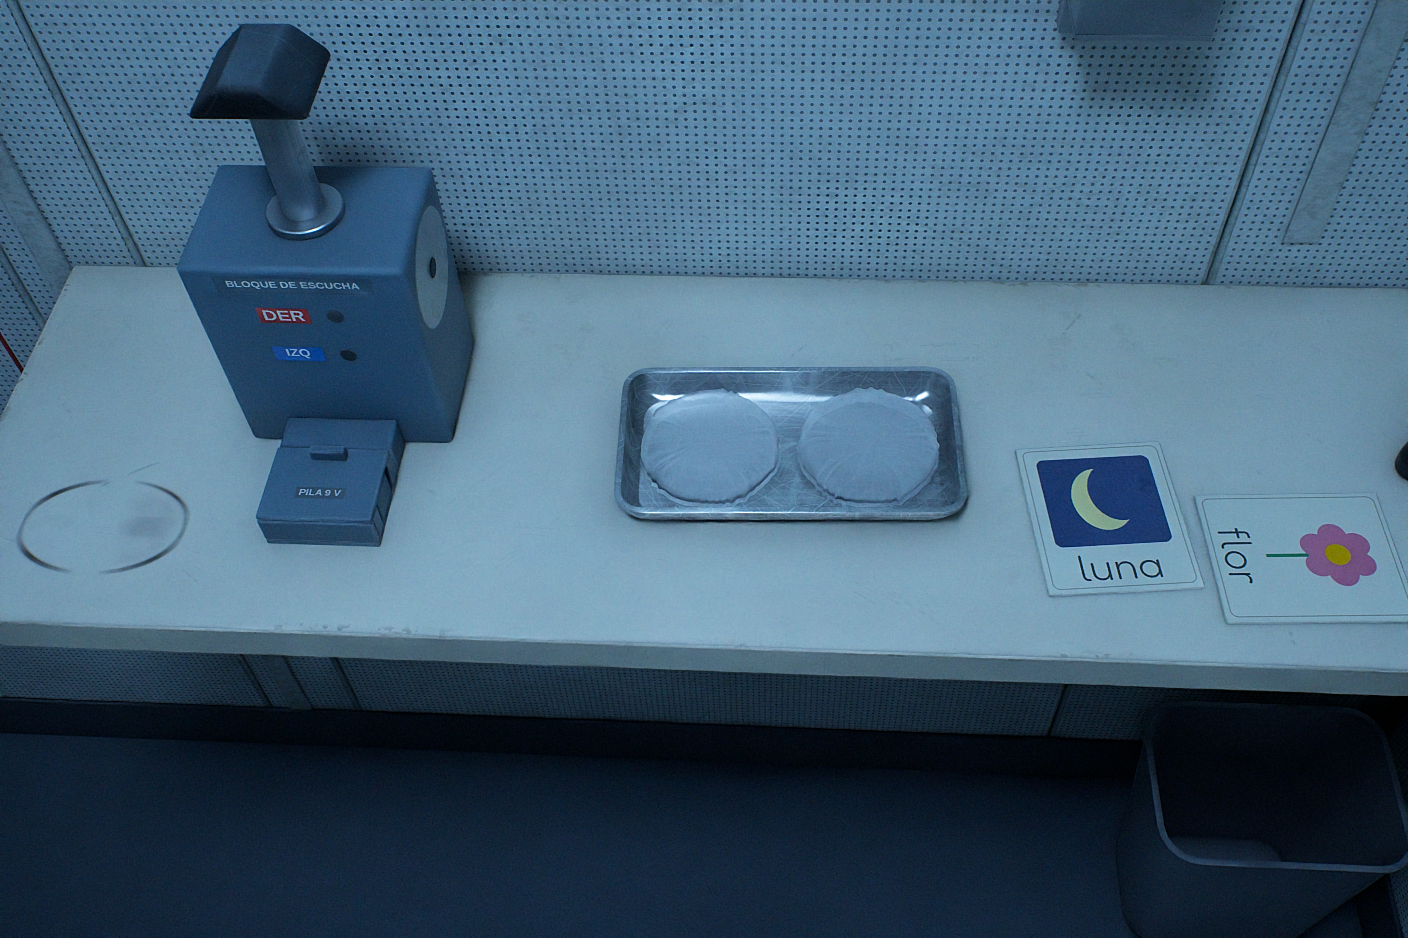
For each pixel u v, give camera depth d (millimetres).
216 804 1550
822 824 1510
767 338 926
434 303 824
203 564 830
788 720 1481
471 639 791
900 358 911
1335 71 806
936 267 948
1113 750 1478
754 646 782
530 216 933
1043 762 1510
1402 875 1340
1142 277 943
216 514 852
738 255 950
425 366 821
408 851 1508
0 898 1492
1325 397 878
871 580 806
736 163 887
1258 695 1378
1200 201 888
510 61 836
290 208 772
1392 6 767
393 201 795
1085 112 839
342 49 836
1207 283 948
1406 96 816
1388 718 1374
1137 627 780
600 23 811
